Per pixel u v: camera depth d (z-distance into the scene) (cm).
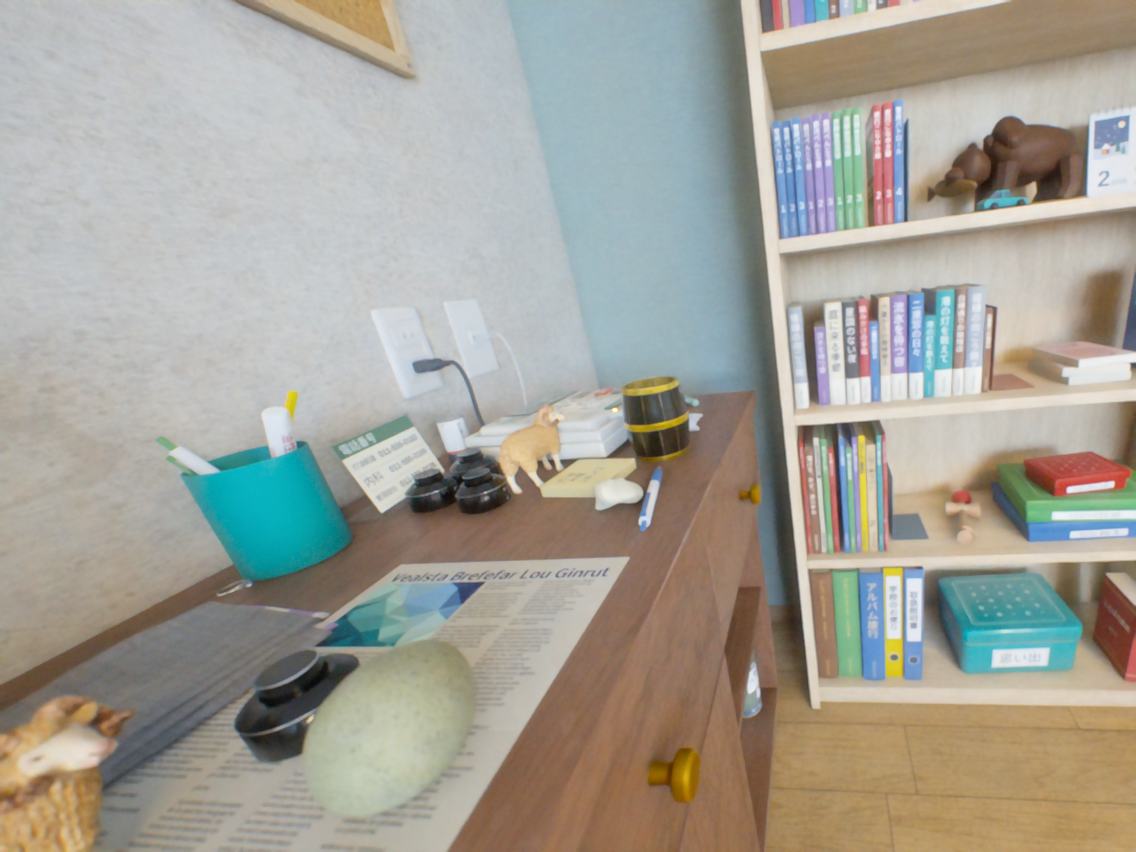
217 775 22.8
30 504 33.8
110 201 38.6
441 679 20.5
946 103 89.3
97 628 36.5
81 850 17.3
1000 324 102.5
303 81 54.2
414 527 46.7
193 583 42.1
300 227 52.9
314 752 17.8
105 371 37.8
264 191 49.6
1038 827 84.5
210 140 45.4
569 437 57.6
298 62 53.8
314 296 53.9
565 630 29.6
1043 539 94.1
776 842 87.3
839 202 78.2
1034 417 108.9
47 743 16.6
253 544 39.1
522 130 95.6
